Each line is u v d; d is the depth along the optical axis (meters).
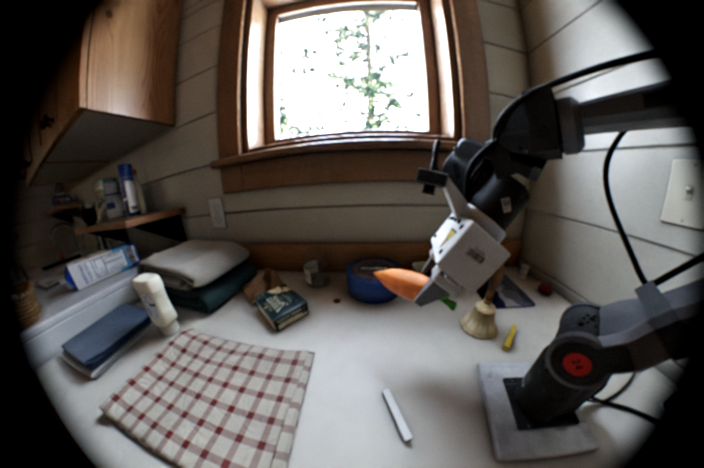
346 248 0.560
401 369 0.251
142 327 0.251
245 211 0.568
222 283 0.419
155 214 0.442
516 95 0.385
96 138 0.297
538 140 0.113
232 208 0.562
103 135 0.305
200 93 0.431
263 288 0.439
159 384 0.167
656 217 0.124
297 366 0.250
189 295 0.361
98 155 0.405
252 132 0.503
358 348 0.298
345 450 0.140
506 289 0.422
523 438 0.109
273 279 0.453
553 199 0.381
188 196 0.557
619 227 0.090
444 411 0.175
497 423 0.136
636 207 0.160
